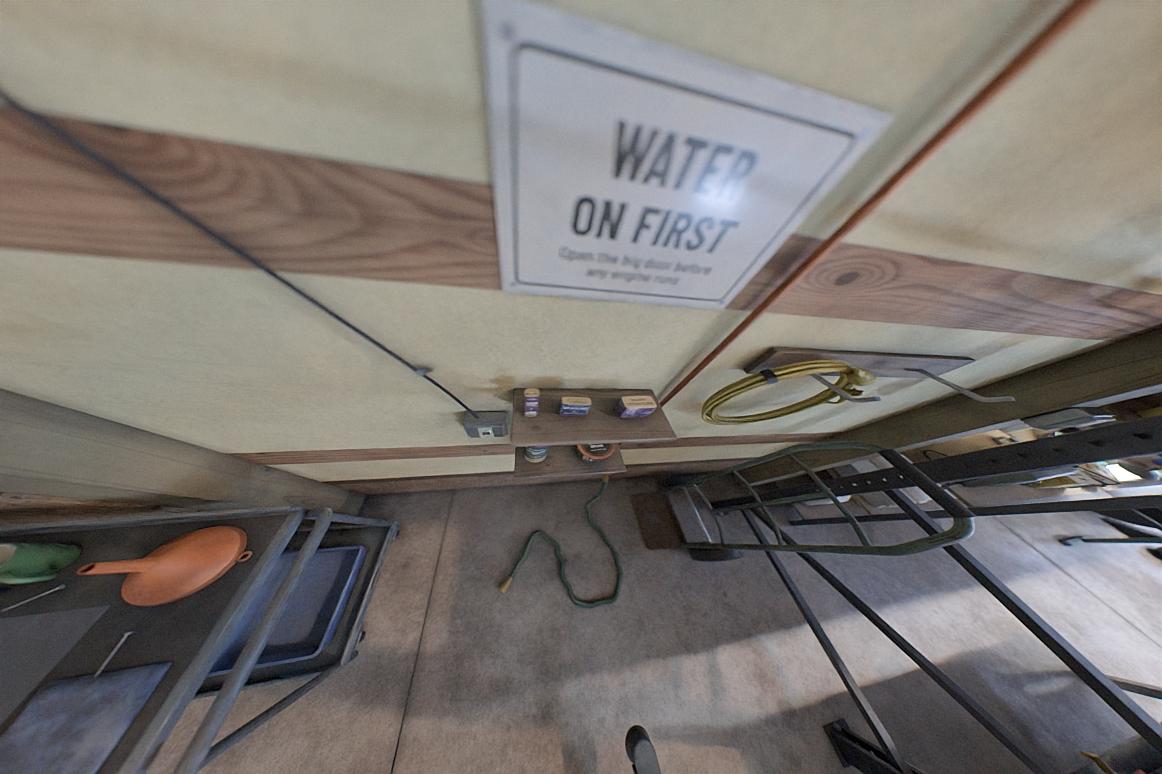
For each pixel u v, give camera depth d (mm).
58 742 367
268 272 269
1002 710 1083
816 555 1457
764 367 539
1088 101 223
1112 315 523
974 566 679
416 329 377
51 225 226
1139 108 231
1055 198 297
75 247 243
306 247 262
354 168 213
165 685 418
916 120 223
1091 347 649
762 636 1152
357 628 863
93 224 228
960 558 700
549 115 195
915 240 327
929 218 303
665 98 193
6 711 381
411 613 1046
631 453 1132
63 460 455
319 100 181
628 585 1223
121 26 150
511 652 1005
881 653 1168
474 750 830
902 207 289
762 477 1560
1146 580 1639
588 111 195
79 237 236
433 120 195
